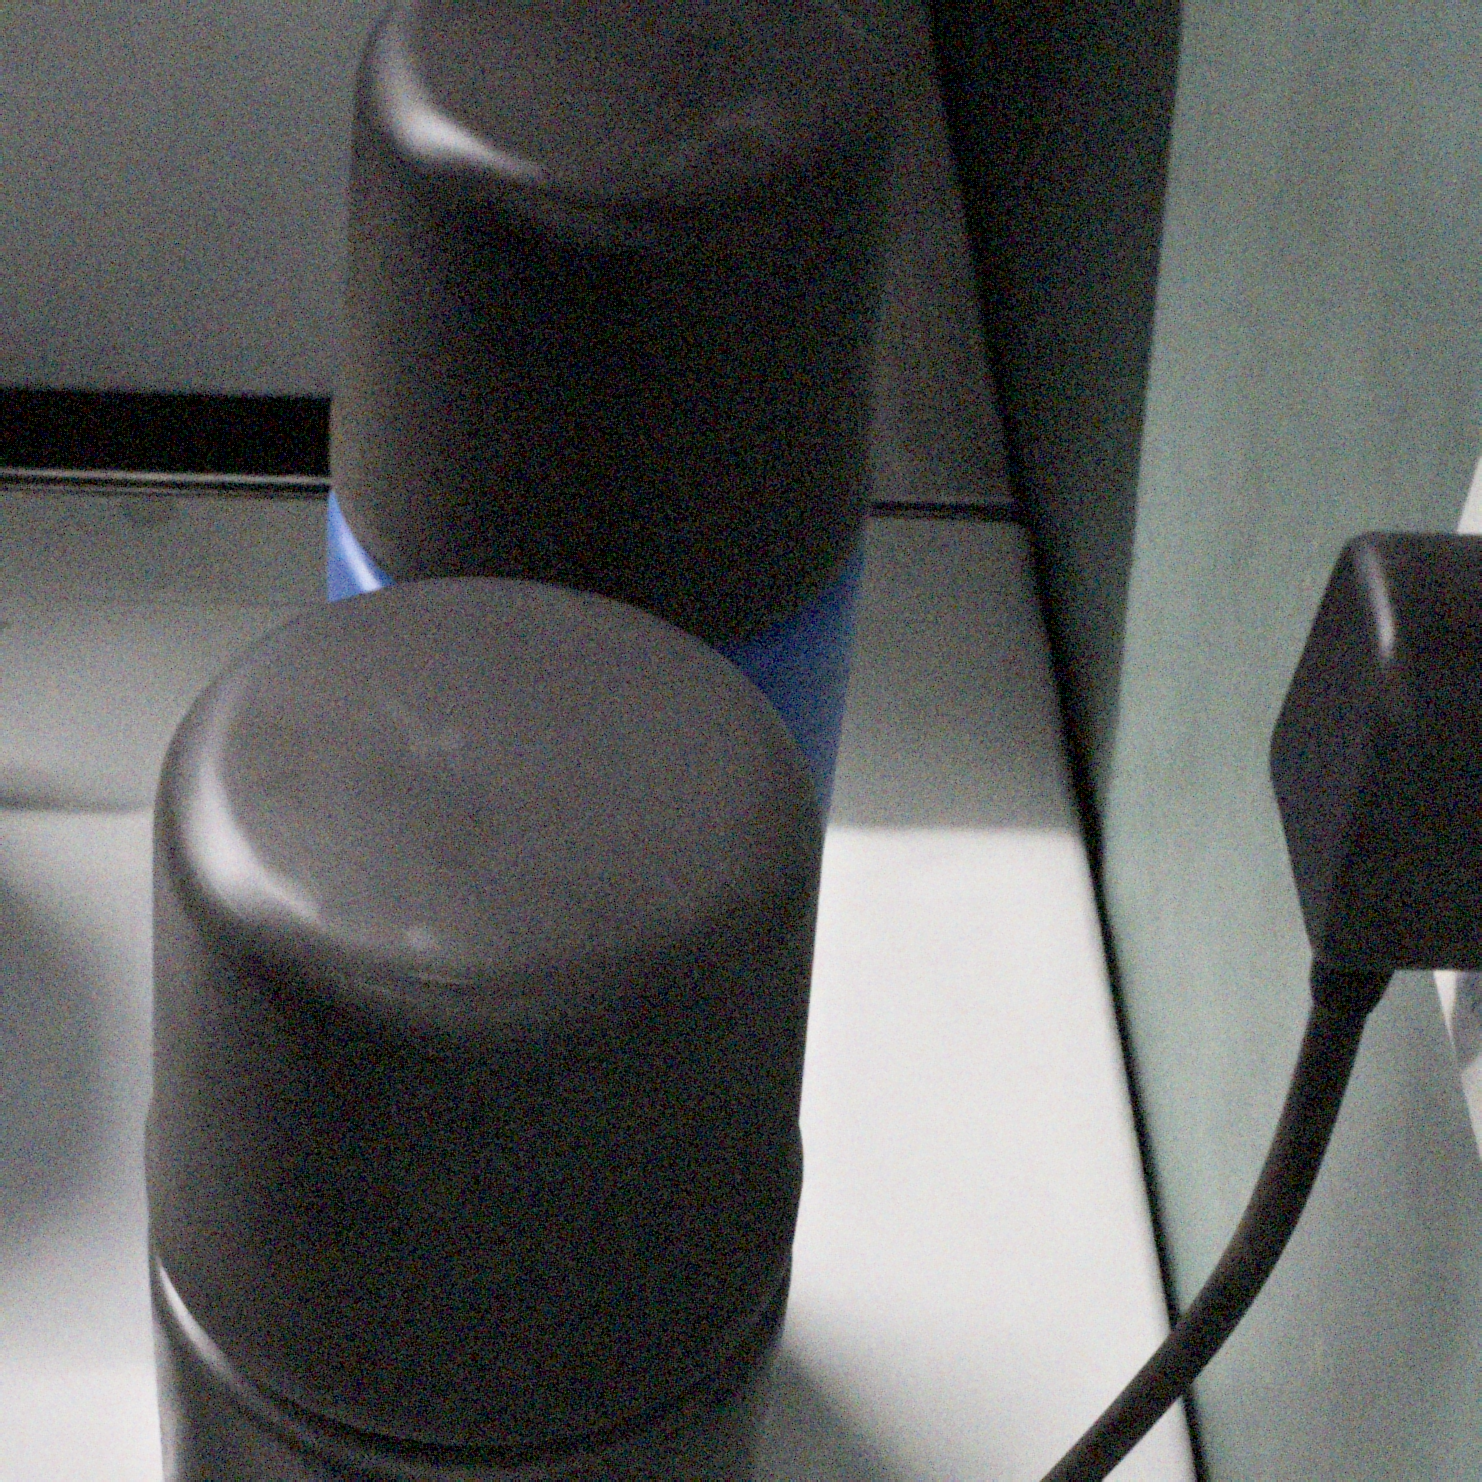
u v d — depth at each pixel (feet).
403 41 1.437
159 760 2.410
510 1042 1.125
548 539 1.498
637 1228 1.210
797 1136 1.303
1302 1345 1.936
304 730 1.181
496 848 1.155
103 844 2.356
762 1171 1.253
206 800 1.160
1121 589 2.400
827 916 2.377
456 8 1.453
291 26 2.394
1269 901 2.009
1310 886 1.206
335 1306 1.231
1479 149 1.634
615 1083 1.148
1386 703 1.131
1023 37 2.759
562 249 1.393
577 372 1.433
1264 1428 2.017
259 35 2.397
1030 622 2.586
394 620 1.219
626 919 1.141
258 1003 1.141
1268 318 2.014
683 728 1.199
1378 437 1.796
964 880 2.411
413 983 1.121
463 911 1.137
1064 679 2.593
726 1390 1.329
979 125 2.954
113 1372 2.091
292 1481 1.315
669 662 1.219
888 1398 2.132
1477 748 1.142
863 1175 2.239
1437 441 1.698
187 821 1.158
